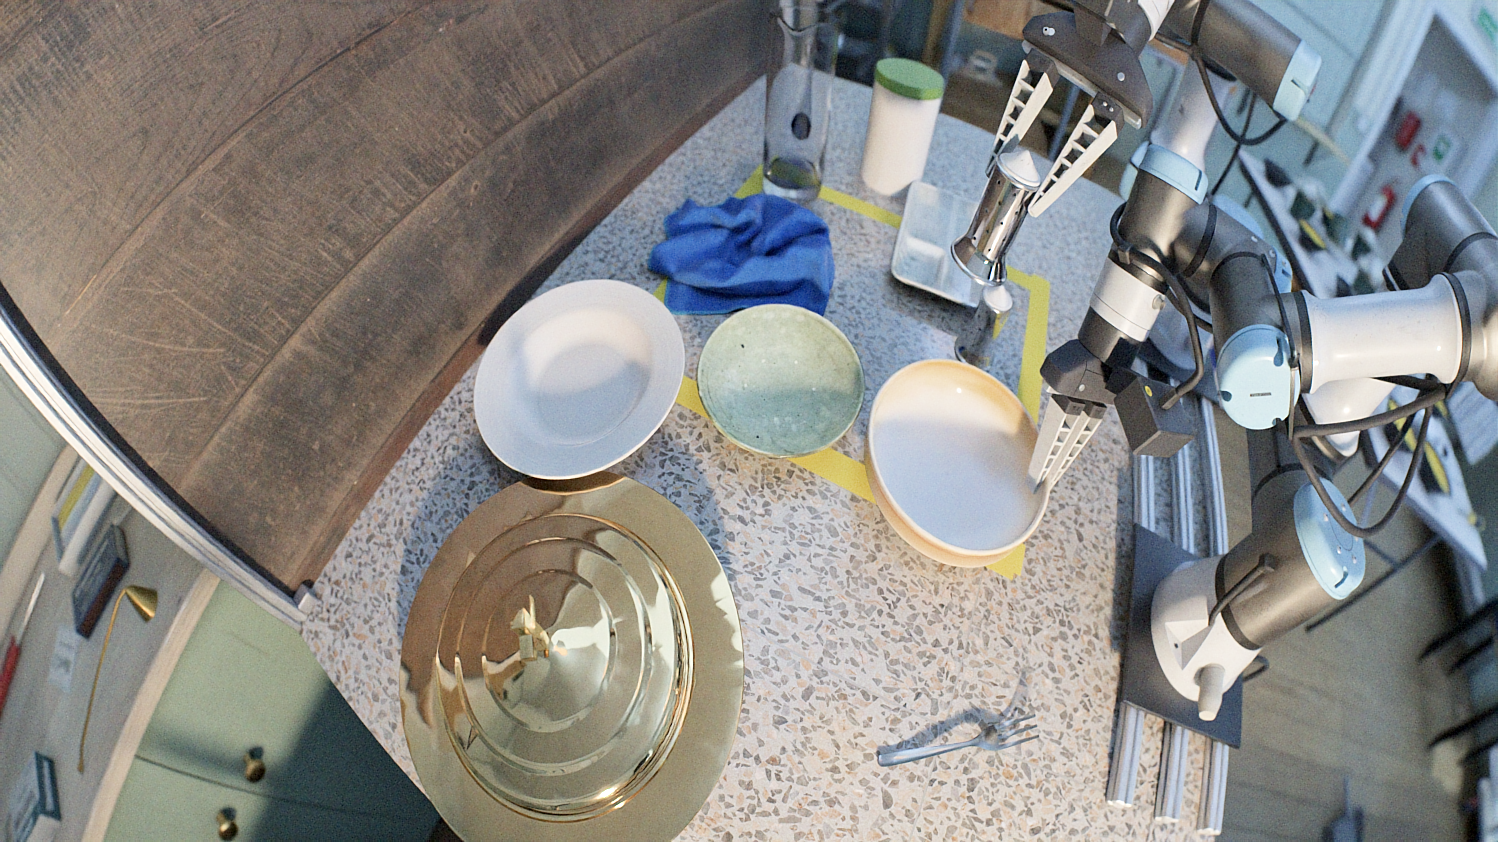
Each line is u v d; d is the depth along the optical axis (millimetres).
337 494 424
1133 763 345
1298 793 834
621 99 660
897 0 2403
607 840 313
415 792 723
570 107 575
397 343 456
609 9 559
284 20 226
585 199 675
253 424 312
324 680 497
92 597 231
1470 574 898
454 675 346
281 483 353
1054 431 436
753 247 681
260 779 367
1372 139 1501
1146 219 330
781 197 727
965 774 370
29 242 88
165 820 237
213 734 321
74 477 288
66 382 135
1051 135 2771
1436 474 527
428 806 768
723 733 362
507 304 603
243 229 259
